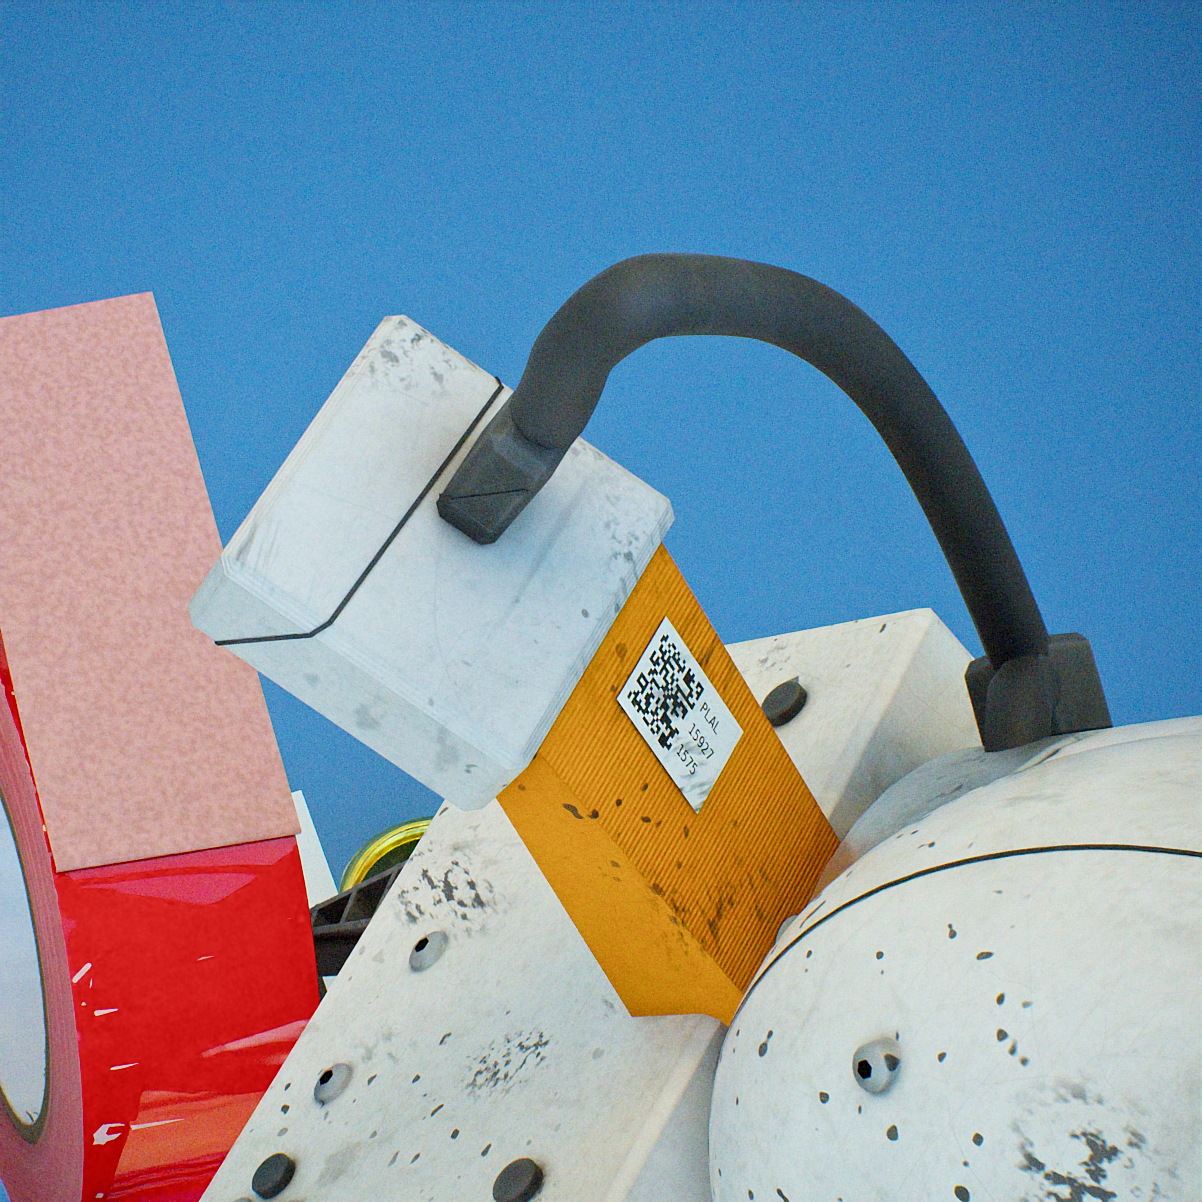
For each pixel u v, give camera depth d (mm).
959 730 355
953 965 230
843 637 364
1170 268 904
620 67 940
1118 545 855
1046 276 902
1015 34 949
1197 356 888
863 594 847
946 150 925
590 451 306
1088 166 923
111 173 918
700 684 312
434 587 294
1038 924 227
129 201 913
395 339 304
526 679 294
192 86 935
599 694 301
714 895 315
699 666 312
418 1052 364
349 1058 374
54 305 894
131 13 950
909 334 891
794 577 850
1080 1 956
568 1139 327
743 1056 246
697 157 922
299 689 300
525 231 908
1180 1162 209
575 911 320
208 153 922
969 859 237
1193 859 226
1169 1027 214
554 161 921
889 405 307
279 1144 371
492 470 285
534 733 292
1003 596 329
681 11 951
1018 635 332
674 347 888
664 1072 324
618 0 953
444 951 377
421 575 294
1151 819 233
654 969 323
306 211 911
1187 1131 209
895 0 955
